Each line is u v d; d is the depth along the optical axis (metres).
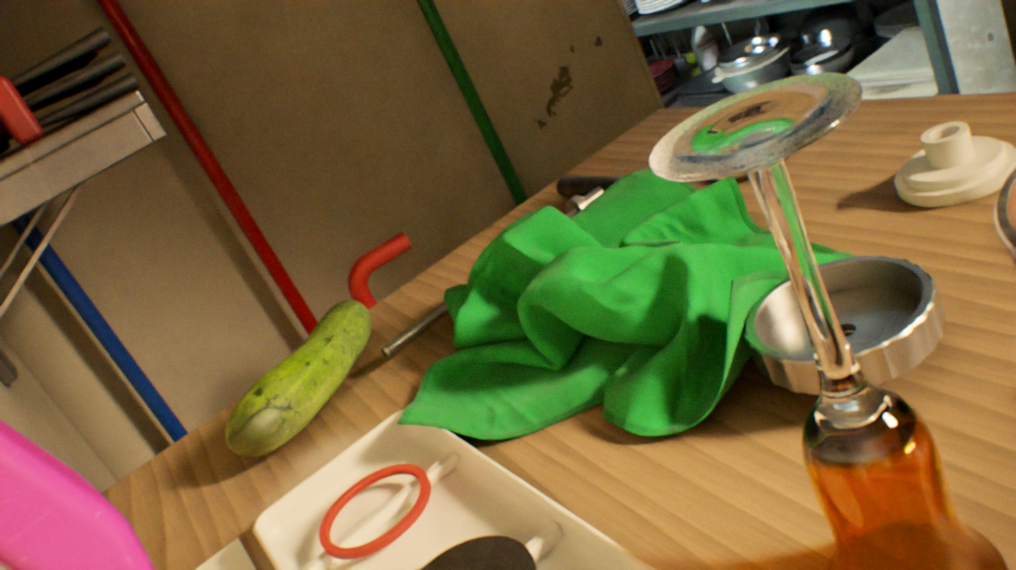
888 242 0.467
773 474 0.357
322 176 1.288
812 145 0.619
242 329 1.262
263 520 0.475
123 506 0.615
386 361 0.627
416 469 0.456
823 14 3.003
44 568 0.063
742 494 0.355
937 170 0.482
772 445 0.372
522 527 0.395
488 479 0.433
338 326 0.630
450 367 0.548
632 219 0.627
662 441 0.408
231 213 1.176
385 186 1.338
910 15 2.853
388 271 1.360
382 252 0.943
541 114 1.453
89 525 0.065
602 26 1.487
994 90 2.131
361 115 1.304
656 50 4.107
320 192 1.290
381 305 0.730
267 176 1.249
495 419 0.486
